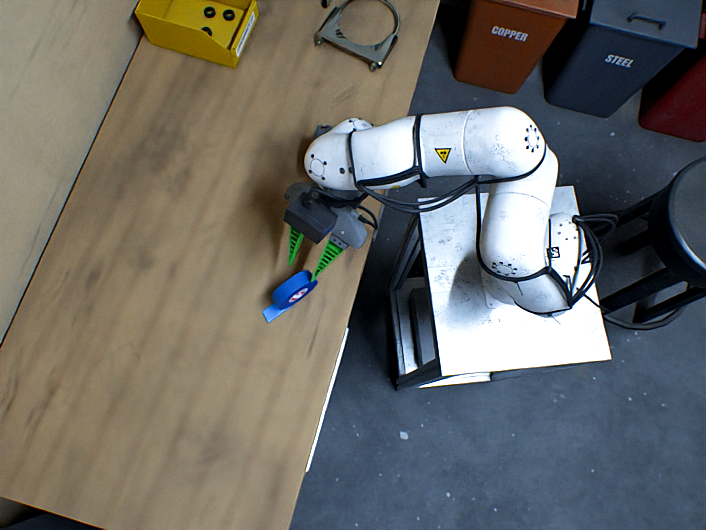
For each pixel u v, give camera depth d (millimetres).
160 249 1053
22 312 1016
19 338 1003
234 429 966
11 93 895
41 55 939
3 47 852
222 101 1142
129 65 1162
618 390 1881
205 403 978
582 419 1853
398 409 1851
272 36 1187
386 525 1754
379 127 664
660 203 1342
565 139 2137
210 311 1022
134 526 922
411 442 1823
